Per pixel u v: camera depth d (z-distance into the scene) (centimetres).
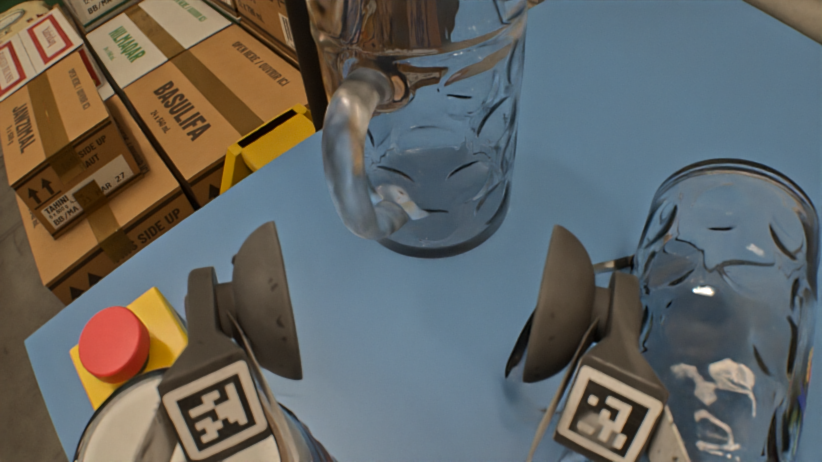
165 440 9.6
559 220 36.6
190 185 89.8
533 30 49.9
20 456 98.2
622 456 10.2
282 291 11.6
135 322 25.2
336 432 29.4
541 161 39.8
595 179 38.5
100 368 23.8
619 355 10.2
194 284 12.1
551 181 38.7
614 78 45.0
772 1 62.7
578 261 12.2
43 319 119.8
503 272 34.6
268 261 11.9
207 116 97.6
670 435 9.2
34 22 111.1
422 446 28.6
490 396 29.9
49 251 81.9
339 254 36.4
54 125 78.5
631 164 39.1
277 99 98.3
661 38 48.5
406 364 31.5
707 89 43.8
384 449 28.6
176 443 10.1
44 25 108.6
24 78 94.6
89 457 14.1
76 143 76.2
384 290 34.5
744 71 45.2
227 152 83.9
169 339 27.4
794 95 43.1
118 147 82.4
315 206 39.0
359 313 33.7
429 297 34.0
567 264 12.0
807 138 39.7
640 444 9.9
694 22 50.2
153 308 28.6
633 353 10.2
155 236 90.2
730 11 51.7
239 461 13.8
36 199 76.2
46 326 34.5
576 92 44.2
